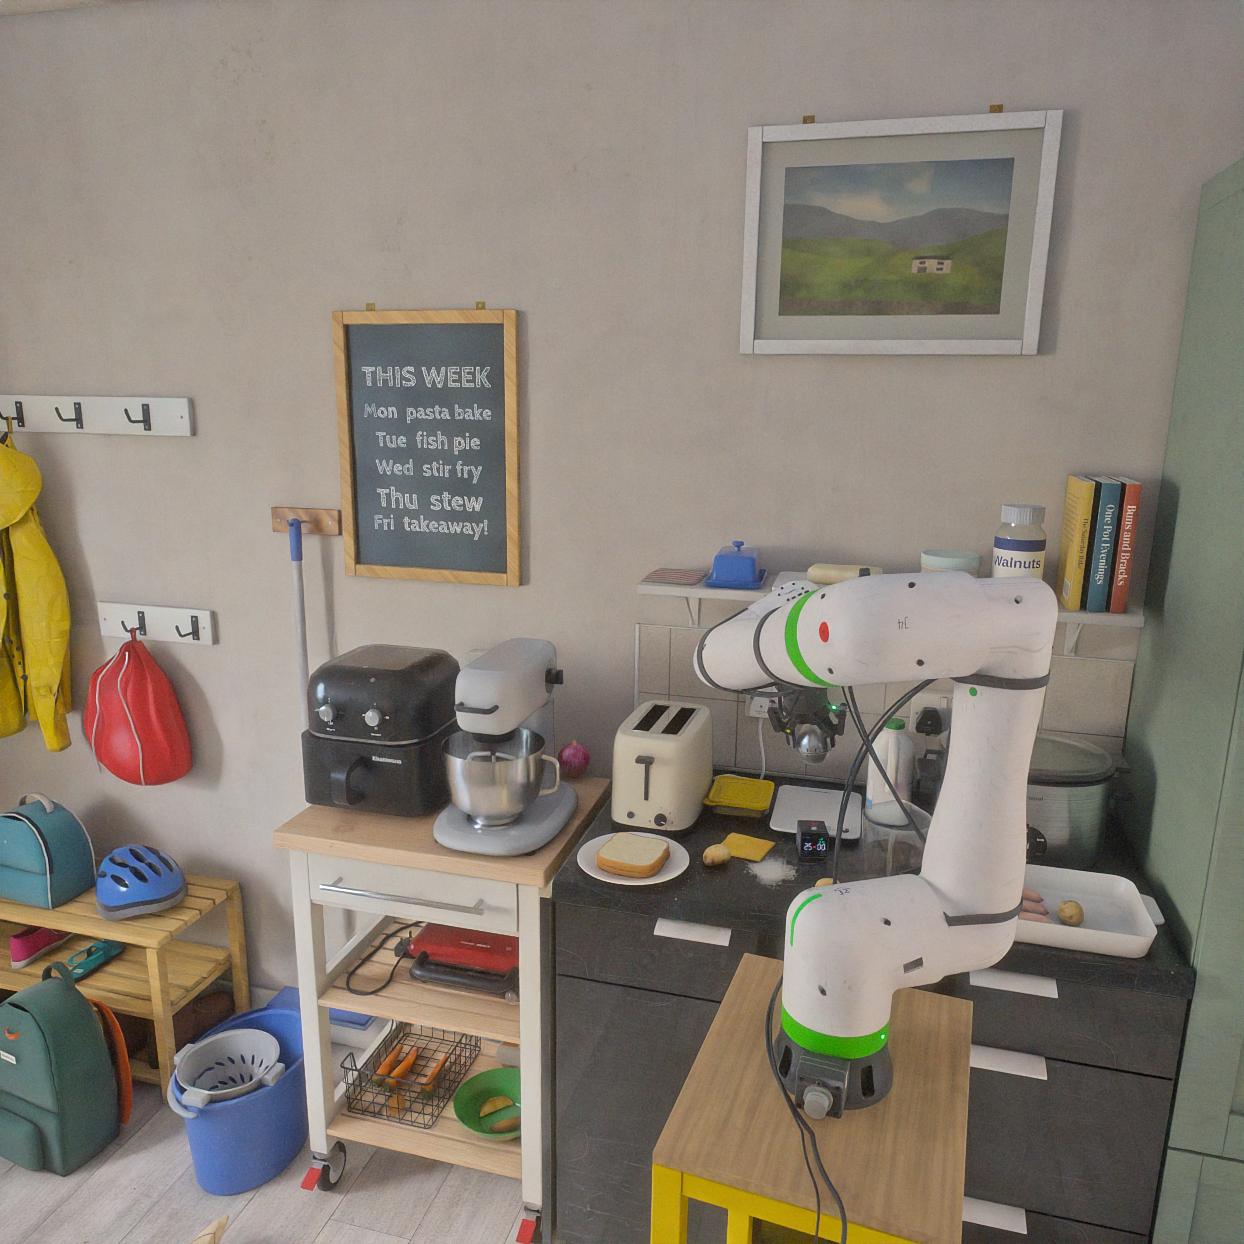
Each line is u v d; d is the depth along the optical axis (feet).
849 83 6.024
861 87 6.012
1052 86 5.746
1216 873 4.648
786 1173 3.630
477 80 6.613
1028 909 5.191
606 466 6.967
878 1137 3.812
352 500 7.499
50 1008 7.243
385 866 6.268
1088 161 5.782
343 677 6.362
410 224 6.957
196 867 8.789
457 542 7.375
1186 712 5.212
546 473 7.098
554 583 7.270
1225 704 4.643
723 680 4.817
